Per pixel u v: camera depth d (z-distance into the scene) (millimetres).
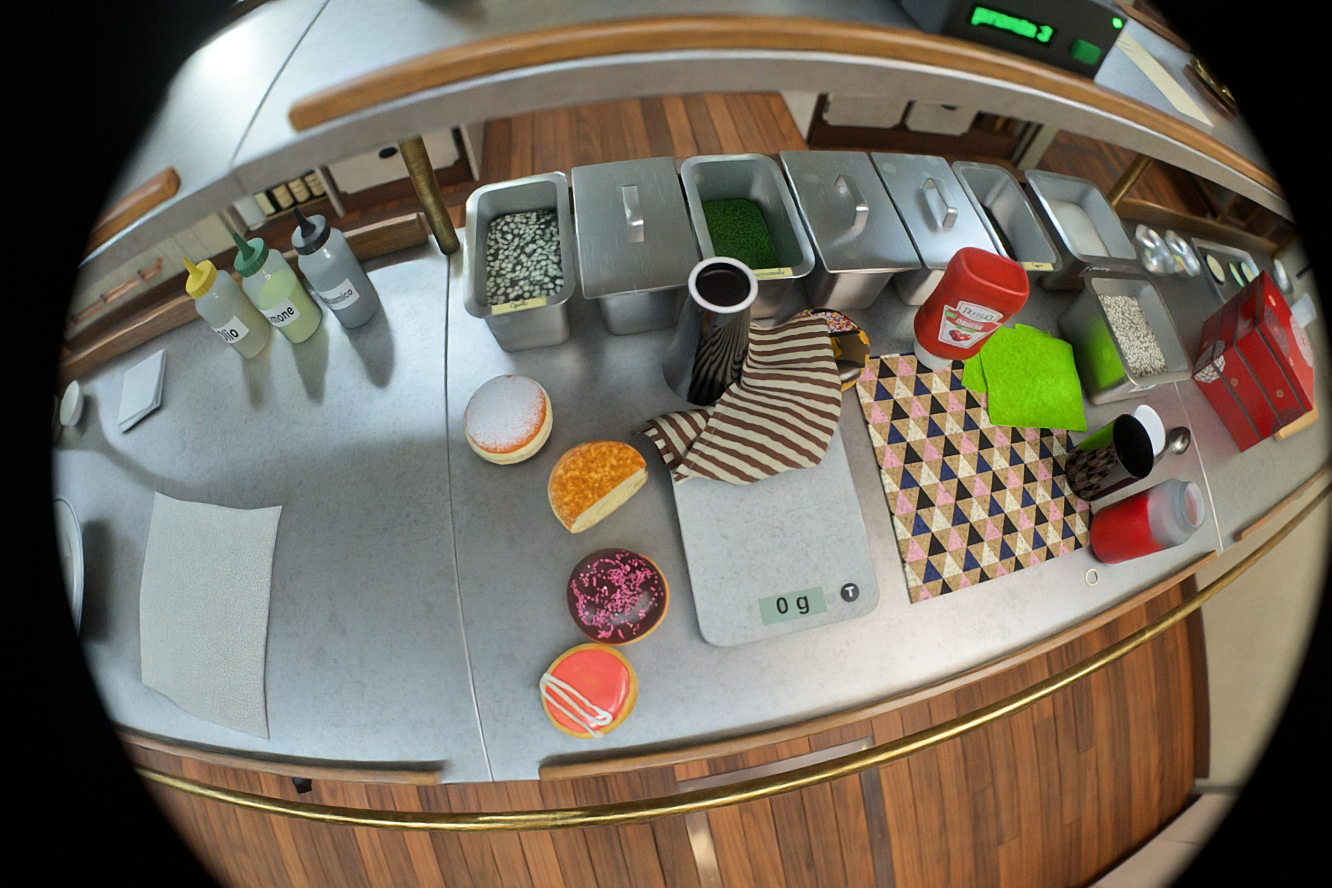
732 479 538
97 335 1538
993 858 1214
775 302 606
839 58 214
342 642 490
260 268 468
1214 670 1295
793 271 542
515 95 207
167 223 182
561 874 1167
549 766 457
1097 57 208
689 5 221
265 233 1672
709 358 527
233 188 189
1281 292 852
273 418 560
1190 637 1441
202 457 535
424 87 187
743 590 524
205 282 448
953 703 1378
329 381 580
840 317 600
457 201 1802
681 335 528
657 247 536
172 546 491
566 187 561
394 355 595
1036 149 1976
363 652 490
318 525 526
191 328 591
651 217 549
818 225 561
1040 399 626
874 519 573
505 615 517
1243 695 1114
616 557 499
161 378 557
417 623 506
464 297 510
